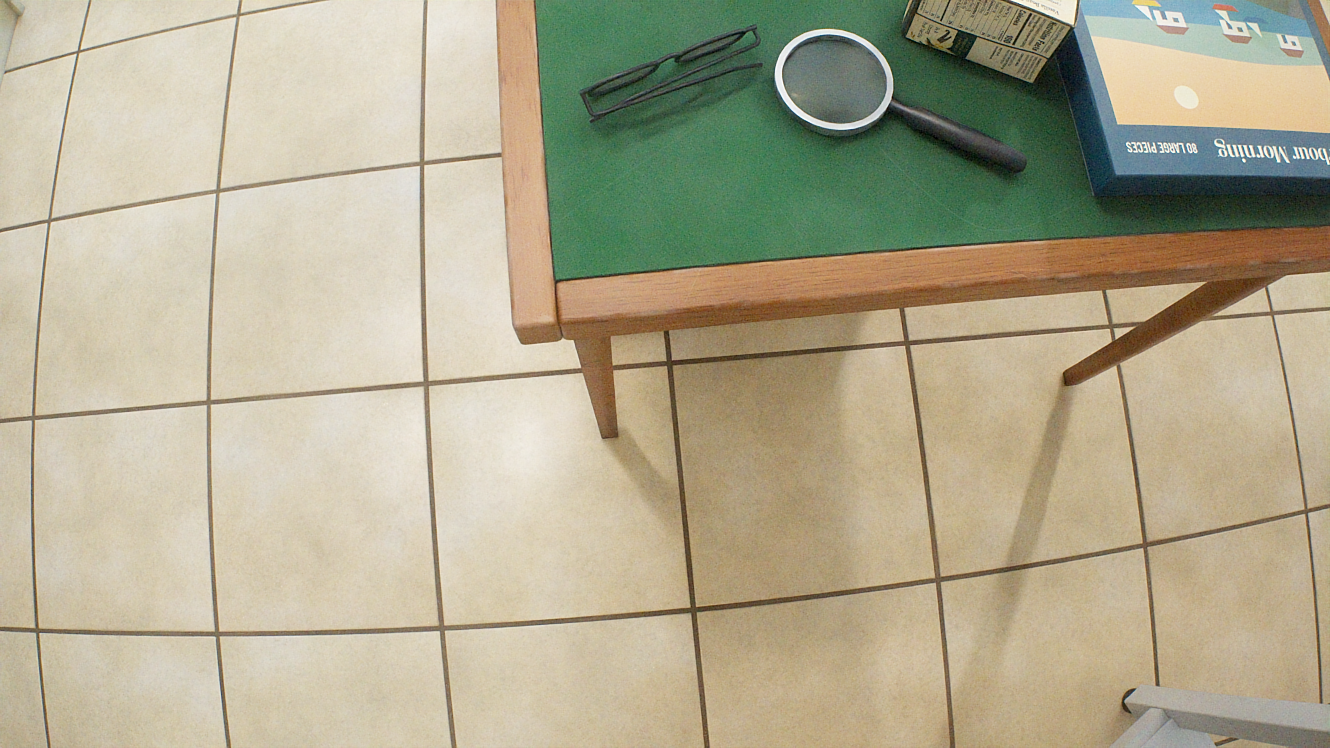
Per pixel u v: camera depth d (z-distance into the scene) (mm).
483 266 1351
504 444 1295
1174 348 1361
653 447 1302
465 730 1206
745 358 1335
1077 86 648
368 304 1333
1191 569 1284
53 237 1341
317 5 1446
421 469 1283
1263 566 1287
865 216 646
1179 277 670
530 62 665
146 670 1199
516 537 1268
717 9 680
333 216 1361
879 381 1333
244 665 1210
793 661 1243
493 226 1365
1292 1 663
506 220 638
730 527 1281
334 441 1287
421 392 1307
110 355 1302
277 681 1208
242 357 1309
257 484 1269
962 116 667
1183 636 1261
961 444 1316
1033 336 1356
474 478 1284
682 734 1216
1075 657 1252
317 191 1370
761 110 662
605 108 658
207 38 1429
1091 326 1365
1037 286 656
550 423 1304
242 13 1443
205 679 1202
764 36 676
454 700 1215
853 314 1353
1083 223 652
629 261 633
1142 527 1299
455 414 1302
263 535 1253
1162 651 1255
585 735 1211
